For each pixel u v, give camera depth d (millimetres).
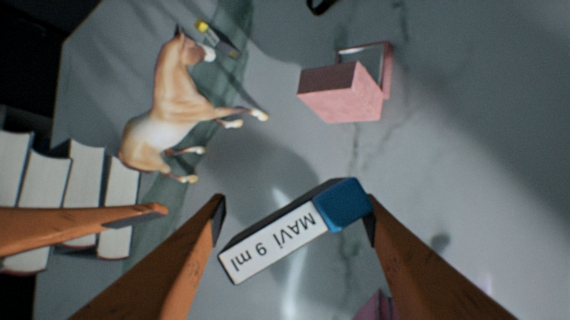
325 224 129
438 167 318
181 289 95
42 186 482
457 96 322
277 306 388
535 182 272
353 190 124
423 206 319
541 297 255
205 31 505
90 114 785
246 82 497
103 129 730
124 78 723
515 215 276
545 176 269
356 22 407
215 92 533
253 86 486
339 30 419
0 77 1636
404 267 99
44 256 485
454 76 327
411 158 335
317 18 444
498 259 276
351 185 124
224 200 151
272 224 135
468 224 294
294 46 457
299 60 446
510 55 302
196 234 117
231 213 459
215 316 438
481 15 324
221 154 495
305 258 380
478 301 83
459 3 339
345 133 384
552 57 283
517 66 297
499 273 274
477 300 84
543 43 289
